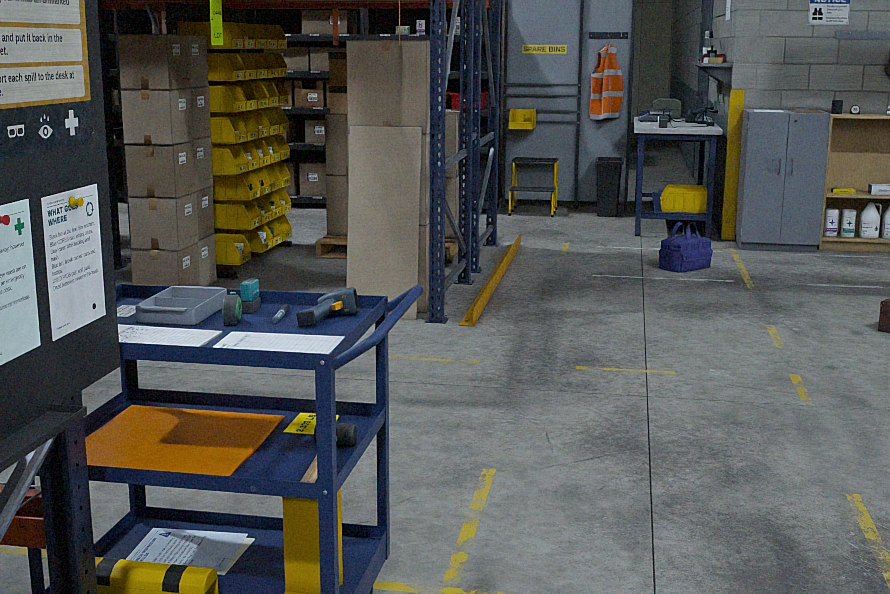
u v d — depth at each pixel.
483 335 5.811
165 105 6.246
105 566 2.598
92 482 3.826
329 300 2.717
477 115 7.181
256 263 7.696
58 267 2.056
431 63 5.755
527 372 5.155
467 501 3.689
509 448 4.179
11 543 2.345
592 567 3.223
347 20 9.841
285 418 2.863
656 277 7.297
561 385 4.960
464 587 3.100
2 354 1.880
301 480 2.398
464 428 4.395
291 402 2.922
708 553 3.314
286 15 10.374
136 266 6.516
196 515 3.054
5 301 1.882
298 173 10.396
